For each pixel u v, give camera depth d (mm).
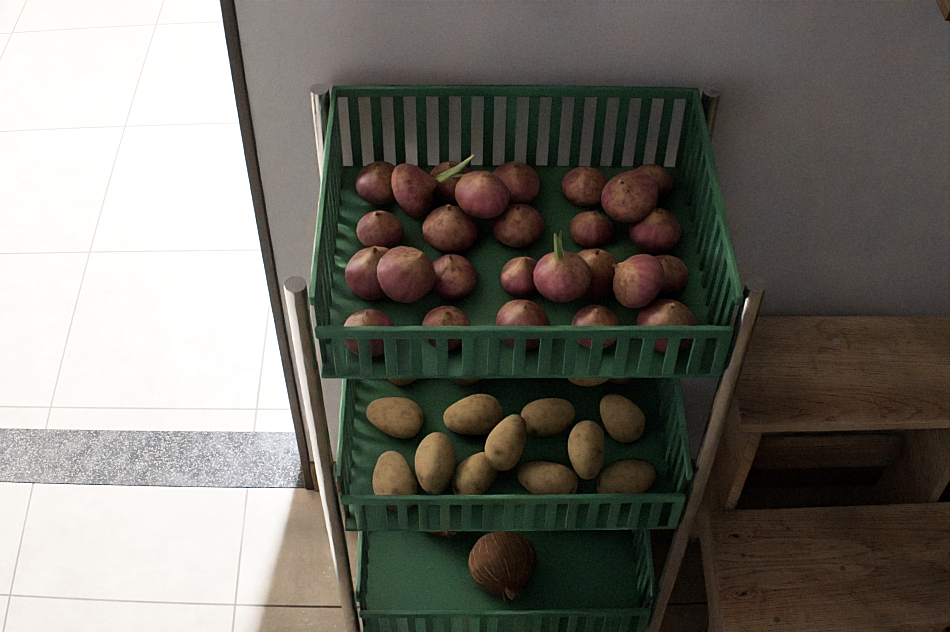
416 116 1375
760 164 1483
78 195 2530
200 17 2944
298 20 1306
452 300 1305
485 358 1255
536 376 1243
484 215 1319
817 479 2057
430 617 1685
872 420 1560
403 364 1249
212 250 2427
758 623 1641
